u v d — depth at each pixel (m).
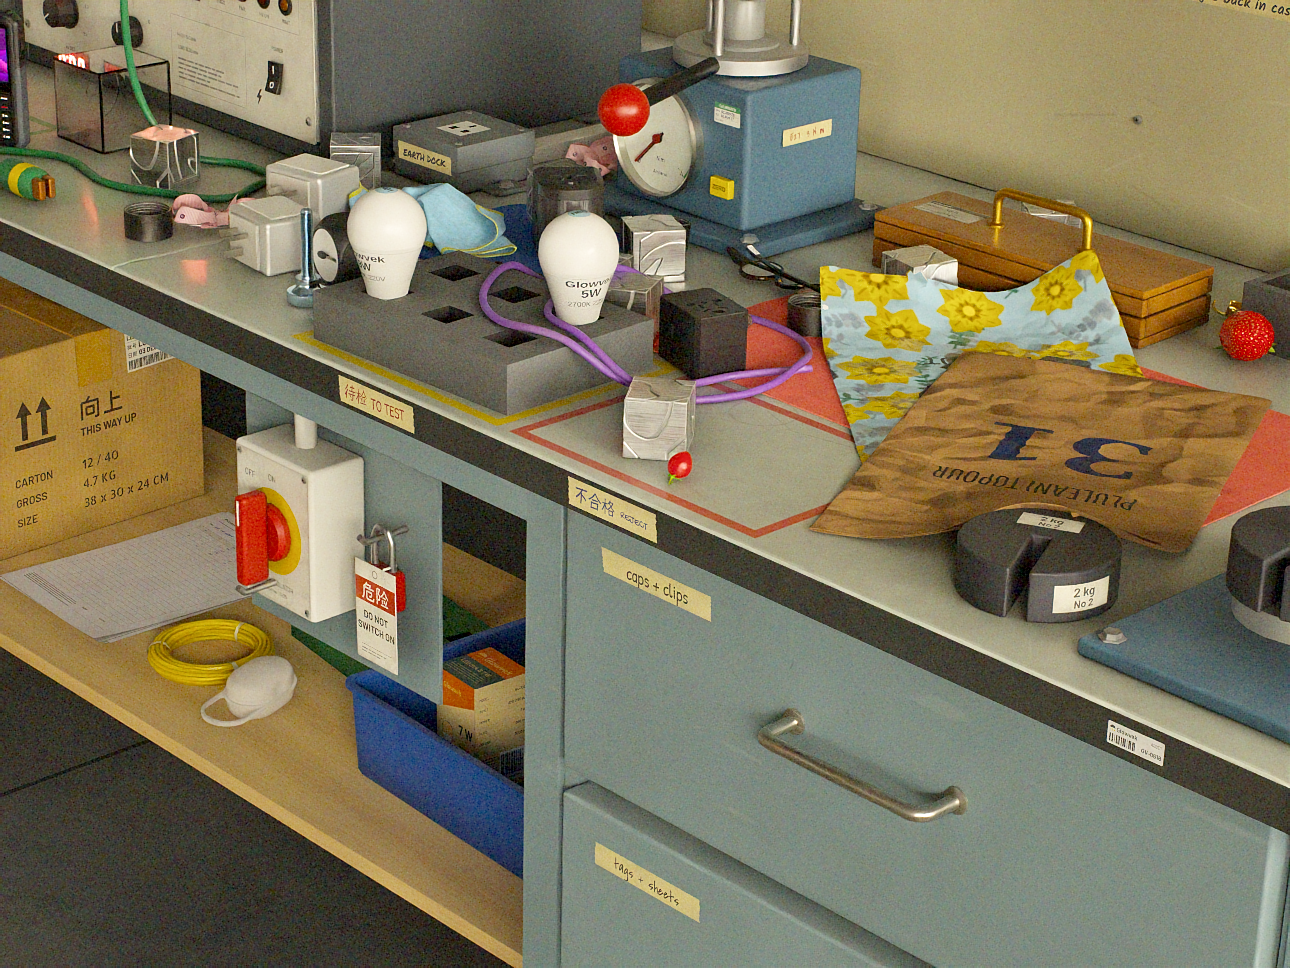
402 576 2.209
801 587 1.799
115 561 3.215
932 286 2.219
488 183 2.529
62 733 3.261
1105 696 1.643
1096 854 1.702
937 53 2.570
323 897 2.944
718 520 1.864
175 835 3.054
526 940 2.182
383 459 2.222
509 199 2.507
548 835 2.126
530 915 2.169
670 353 2.126
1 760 3.199
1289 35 2.292
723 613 1.896
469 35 2.628
